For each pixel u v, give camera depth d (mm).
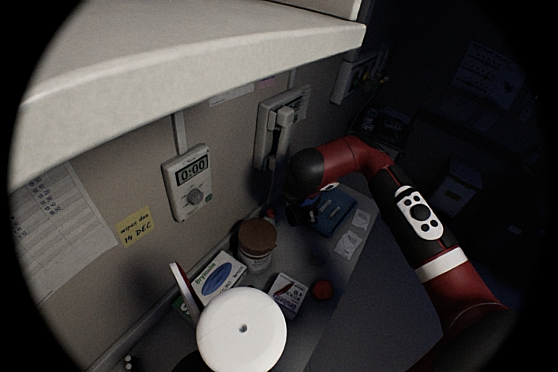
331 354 1482
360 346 1540
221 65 70
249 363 184
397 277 1980
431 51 2059
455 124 2253
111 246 430
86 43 52
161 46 54
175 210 528
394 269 2035
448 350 215
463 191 2209
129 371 544
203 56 62
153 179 458
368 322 1670
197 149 500
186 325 721
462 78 2019
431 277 365
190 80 63
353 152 496
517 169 2117
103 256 430
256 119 679
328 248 1022
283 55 95
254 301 222
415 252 388
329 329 1601
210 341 191
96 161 337
